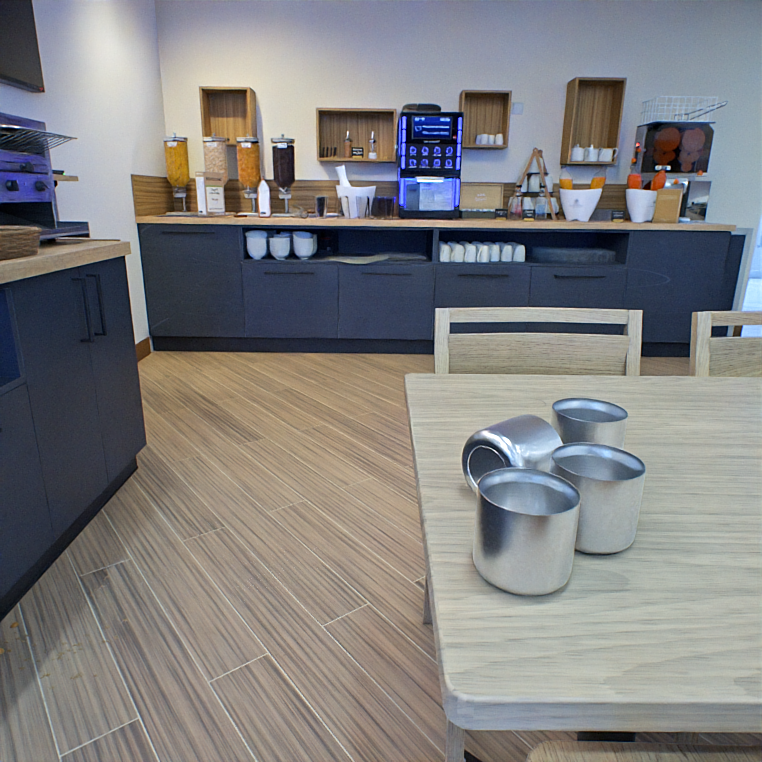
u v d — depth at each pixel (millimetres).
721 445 793
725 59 4227
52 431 1666
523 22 4154
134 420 2226
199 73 4247
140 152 3905
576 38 4185
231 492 2198
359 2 4115
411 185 4055
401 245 4496
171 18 4142
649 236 3886
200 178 3777
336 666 1391
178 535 1916
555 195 4485
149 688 1322
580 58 4223
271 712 1265
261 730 1222
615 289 3991
